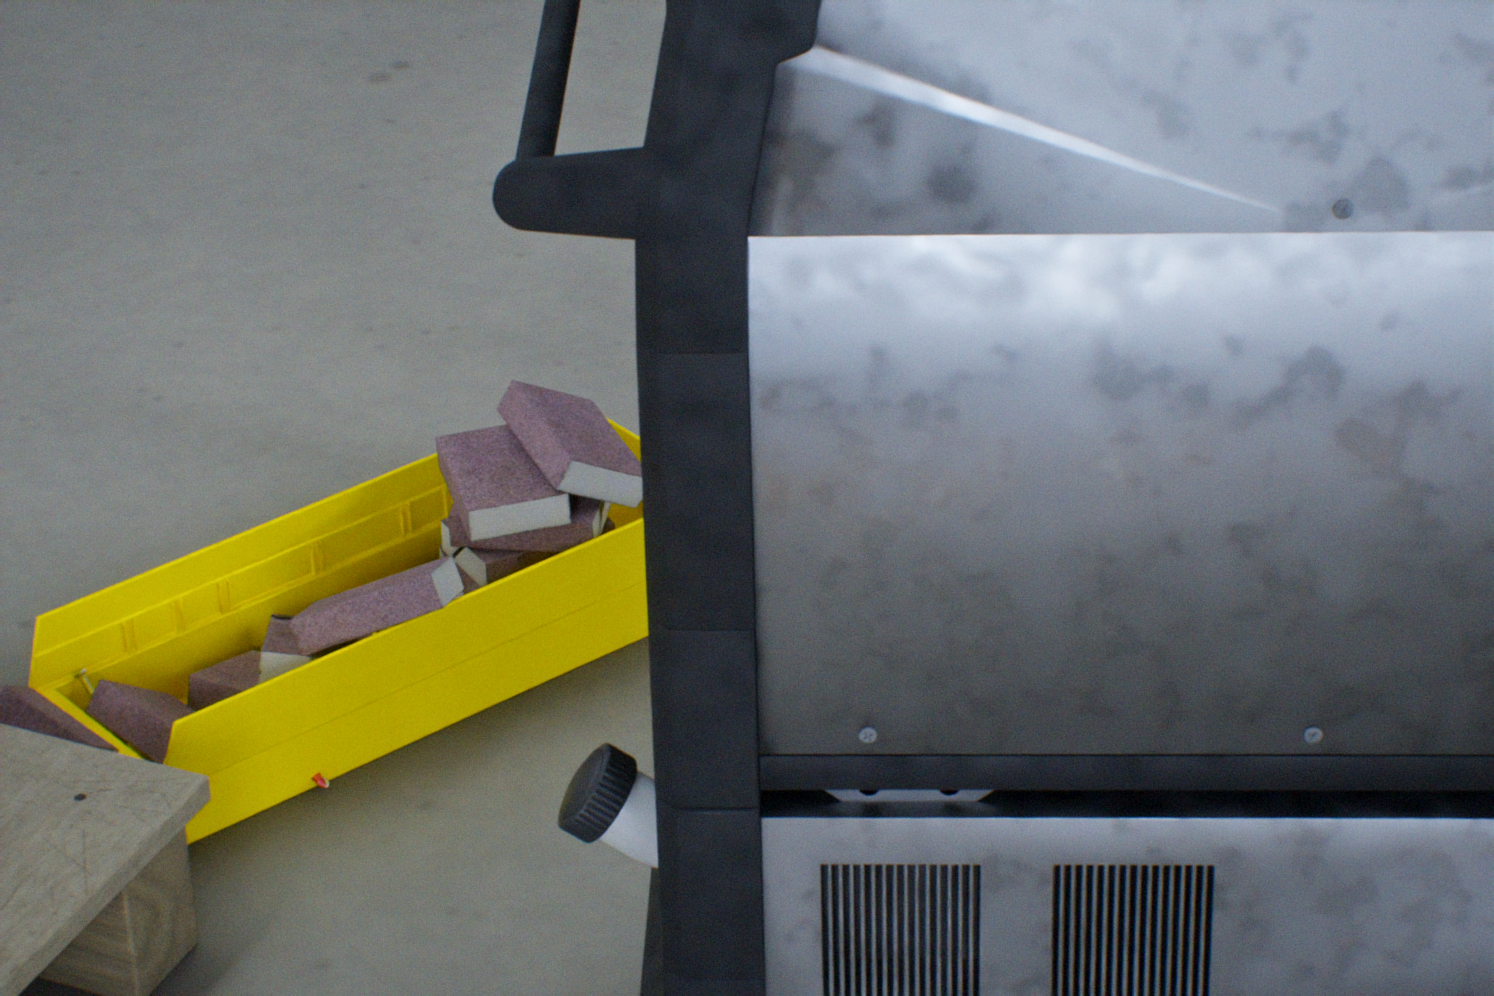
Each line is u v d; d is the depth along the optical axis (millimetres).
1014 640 1908
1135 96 1776
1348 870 1968
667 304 1814
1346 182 1783
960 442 1854
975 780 1950
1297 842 1961
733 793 1950
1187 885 2004
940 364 1833
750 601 1894
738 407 1840
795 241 1804
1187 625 1899
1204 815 1958
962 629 1906
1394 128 1775
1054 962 2055
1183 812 1961
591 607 2679
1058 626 1903
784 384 1842
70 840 2336
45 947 2253
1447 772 1936
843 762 1948
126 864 2319
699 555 1882
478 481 2660
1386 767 1936
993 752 1941
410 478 2743
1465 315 1809
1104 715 1927
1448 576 1879
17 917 2271
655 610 1906
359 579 2737
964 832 1966
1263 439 1846
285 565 2696
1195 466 1855
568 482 2636
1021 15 1767
